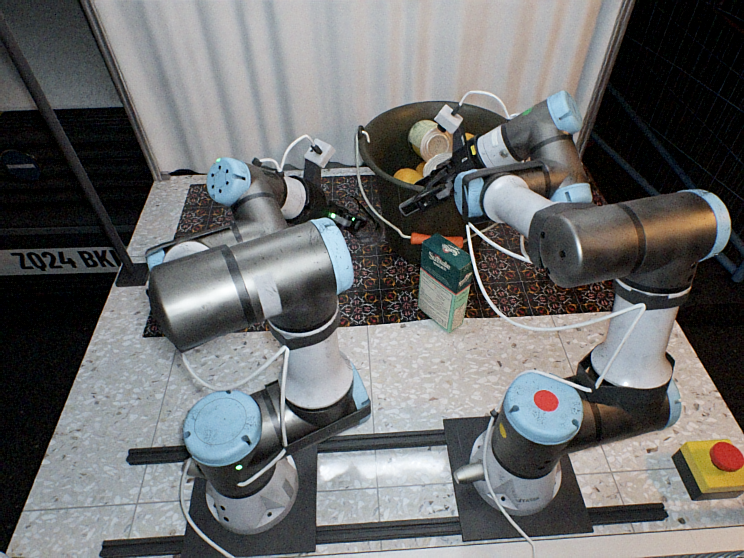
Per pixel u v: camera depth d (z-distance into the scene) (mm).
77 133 1315
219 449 553
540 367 892
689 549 692
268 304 439
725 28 3904
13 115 1287
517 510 683
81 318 2016
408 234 1004
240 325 443
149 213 1199
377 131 1016
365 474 766
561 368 890
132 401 857
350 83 1155
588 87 1219
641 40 3772
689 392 854
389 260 1079
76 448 801
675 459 765
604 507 709
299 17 1057
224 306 423
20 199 1450
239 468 579
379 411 838
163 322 412
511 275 1044
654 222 477
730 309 1868
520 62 1160
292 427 595
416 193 900
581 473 763
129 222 1482
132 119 1161
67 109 1279
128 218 1480
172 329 412
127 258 1011
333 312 501
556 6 1064
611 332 586
